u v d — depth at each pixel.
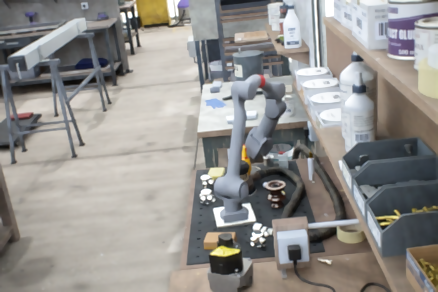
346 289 1.545
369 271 1.611
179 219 3.984
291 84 3.678
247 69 3.682
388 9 0.927
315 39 2.849
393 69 0.876
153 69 8.763
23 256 3.737
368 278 1.581
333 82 2.066
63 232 3.994
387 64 0.910
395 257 0.926
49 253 3.736
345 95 1.396
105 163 5.178
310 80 2.128
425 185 0.997
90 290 3.277
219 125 3.053
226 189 1.978
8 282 3.457
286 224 1.614
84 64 8.097
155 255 3.563
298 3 3.120
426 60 0.762
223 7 4.748
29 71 8.022
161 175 4.767
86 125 6.365
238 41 4.059
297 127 2.982
